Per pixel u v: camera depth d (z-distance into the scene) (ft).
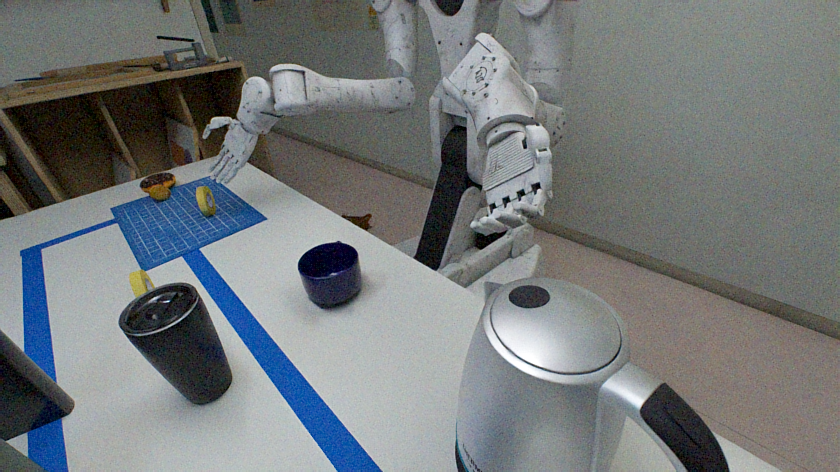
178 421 1.609
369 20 7.551
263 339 1.987
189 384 1.543
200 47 4.650
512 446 0.966
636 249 5.736
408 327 2.004
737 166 4.380
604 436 0.898
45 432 1.592
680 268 5.365
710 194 4.707
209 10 12.603
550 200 6.444
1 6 4.116
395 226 7.247
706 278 5.170
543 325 0.921
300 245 2.751
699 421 0.751
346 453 1.457
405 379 1.730
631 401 0.782
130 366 1.880
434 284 2.292
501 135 1.470
